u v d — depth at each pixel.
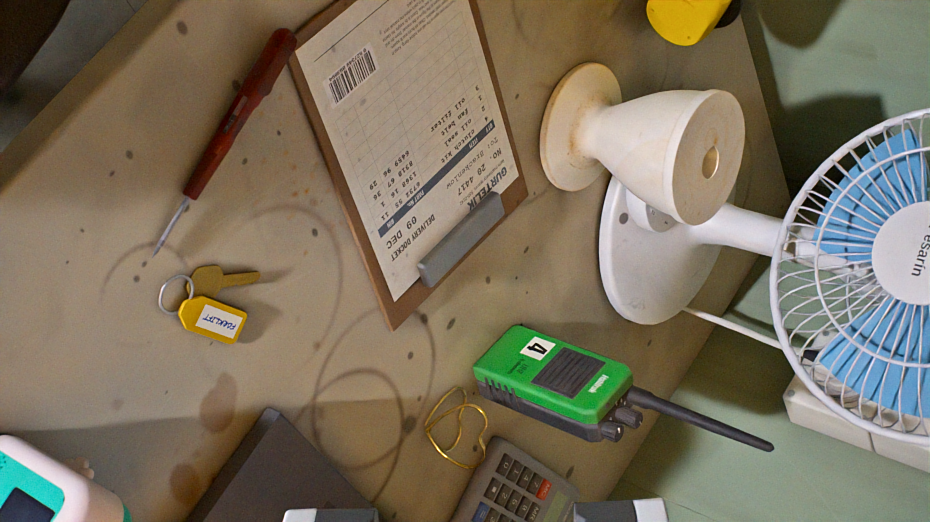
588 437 0.972
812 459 1.205
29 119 1.509
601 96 1.036
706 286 1.294
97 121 0.700
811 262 1.089
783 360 1.282
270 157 0.803
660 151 0.950
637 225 1.116
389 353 0.940
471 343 1.014
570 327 1.119
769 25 1.247
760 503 1.195
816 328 1.293
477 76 0.929
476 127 0.943
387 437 0.963
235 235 0.797
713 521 1.200
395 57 0.859
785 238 1.075
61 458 0.739
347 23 0.817
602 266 1.120
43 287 0.701
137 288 0.750
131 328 0.754
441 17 0.883
